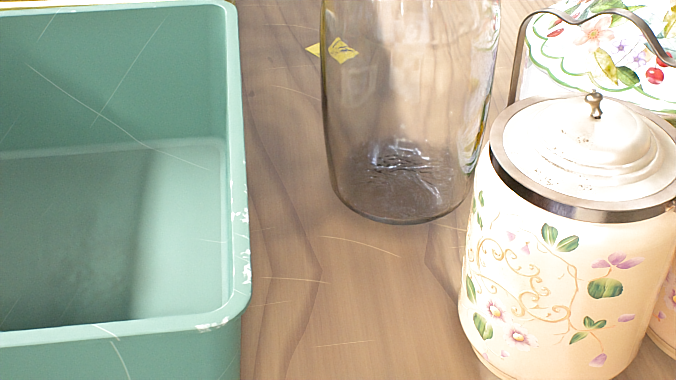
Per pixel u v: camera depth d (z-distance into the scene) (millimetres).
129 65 699
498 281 483
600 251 432
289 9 968
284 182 709
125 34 682
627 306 466
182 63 704
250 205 685
